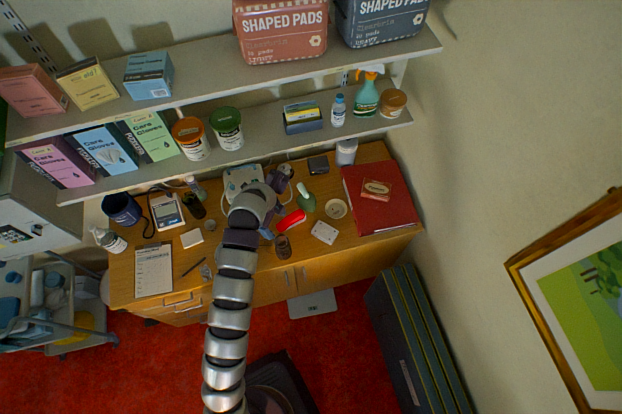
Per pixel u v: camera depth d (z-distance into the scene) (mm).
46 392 1904
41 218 1048
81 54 879
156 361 1973
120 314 2102
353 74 1203
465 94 933
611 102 544
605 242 609
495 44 773
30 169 1041
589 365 704
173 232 1406
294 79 855
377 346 1976
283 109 1188
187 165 1096
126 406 1867
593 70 561
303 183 1491
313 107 1102
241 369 798
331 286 1965
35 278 1705
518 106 754
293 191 1475
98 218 1597
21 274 1436
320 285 1869
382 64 969
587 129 601
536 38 658
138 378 1933
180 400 1877
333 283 1907
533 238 807
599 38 535
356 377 1905
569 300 726
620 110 533
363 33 826
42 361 1983
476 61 853
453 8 885
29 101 771
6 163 979
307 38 800
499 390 1112
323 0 726
